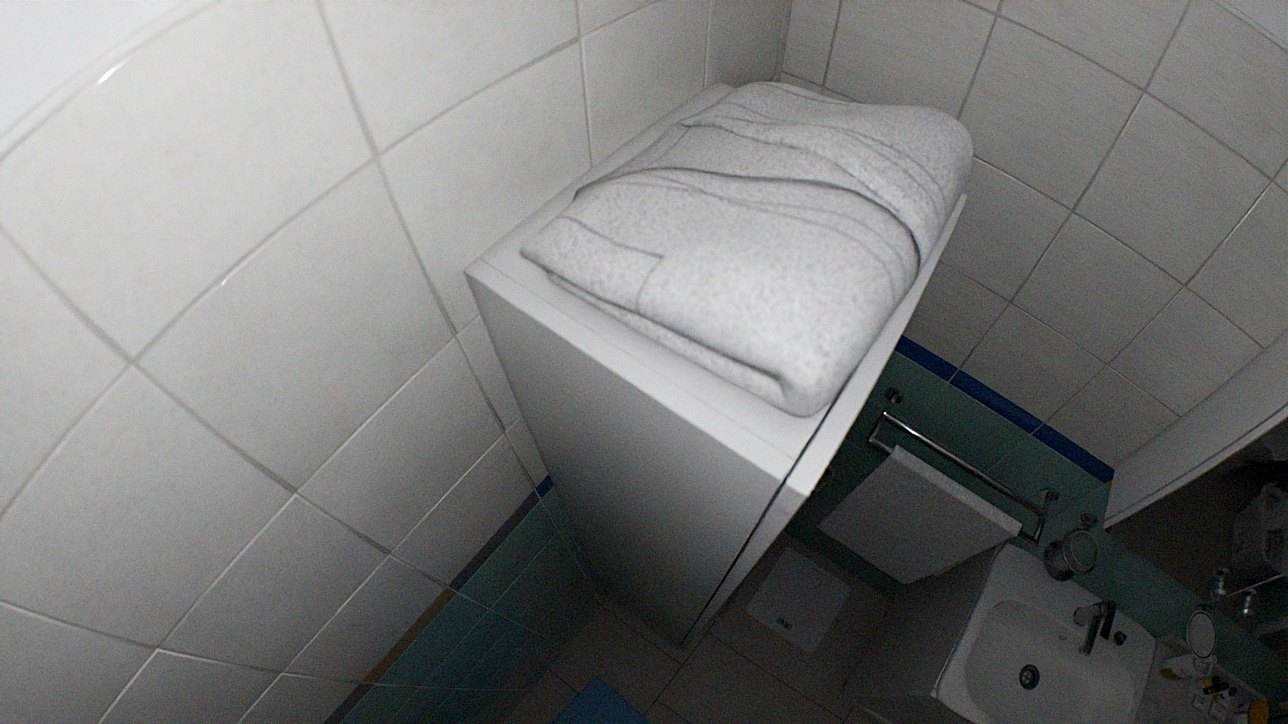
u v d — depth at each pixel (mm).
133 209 200
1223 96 369
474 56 340
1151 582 898
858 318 317
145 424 256
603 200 416
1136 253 574
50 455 201
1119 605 1020
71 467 215
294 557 433
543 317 423
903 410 1132
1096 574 1018
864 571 1829
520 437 703
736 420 374
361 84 283
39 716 209
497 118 392
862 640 1778
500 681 1291
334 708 621
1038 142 584
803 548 1983
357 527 499
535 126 431
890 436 1222
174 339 255
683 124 550
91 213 180
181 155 211
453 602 789
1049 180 607
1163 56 398
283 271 305
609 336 413
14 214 143
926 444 1048
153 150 196
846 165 391
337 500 455
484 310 489
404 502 550
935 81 626
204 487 316
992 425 978
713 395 385
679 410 378
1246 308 481
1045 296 724
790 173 410
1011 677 1089
